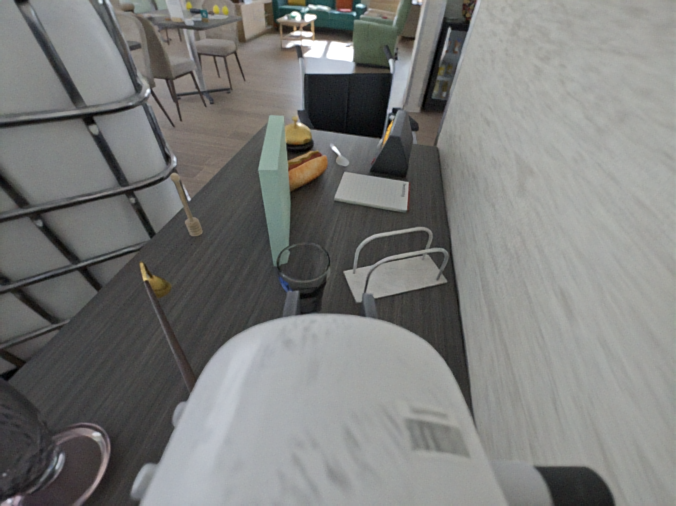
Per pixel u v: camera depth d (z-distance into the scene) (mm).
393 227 523
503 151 355
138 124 800
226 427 53
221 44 3448
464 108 583
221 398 60
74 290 944
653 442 133
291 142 689
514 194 307
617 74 194
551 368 206
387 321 382
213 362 74
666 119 154
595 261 184
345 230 509
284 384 58
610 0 215
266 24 6755
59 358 323
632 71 182
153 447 271
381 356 66
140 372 318
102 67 680
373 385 59
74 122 692
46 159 706
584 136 215
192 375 296
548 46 292
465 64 645
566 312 201
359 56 4784
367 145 758
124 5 5309
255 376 61
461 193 499
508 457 238
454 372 339
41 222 764
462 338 379
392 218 541
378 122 1641
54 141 694
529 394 225
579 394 178
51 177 732
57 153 710
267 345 69
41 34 570
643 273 152
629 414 146
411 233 514
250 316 375
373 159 648
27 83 614
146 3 7289
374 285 419
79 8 675
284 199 408
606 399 160
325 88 1444
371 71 4819
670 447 126
